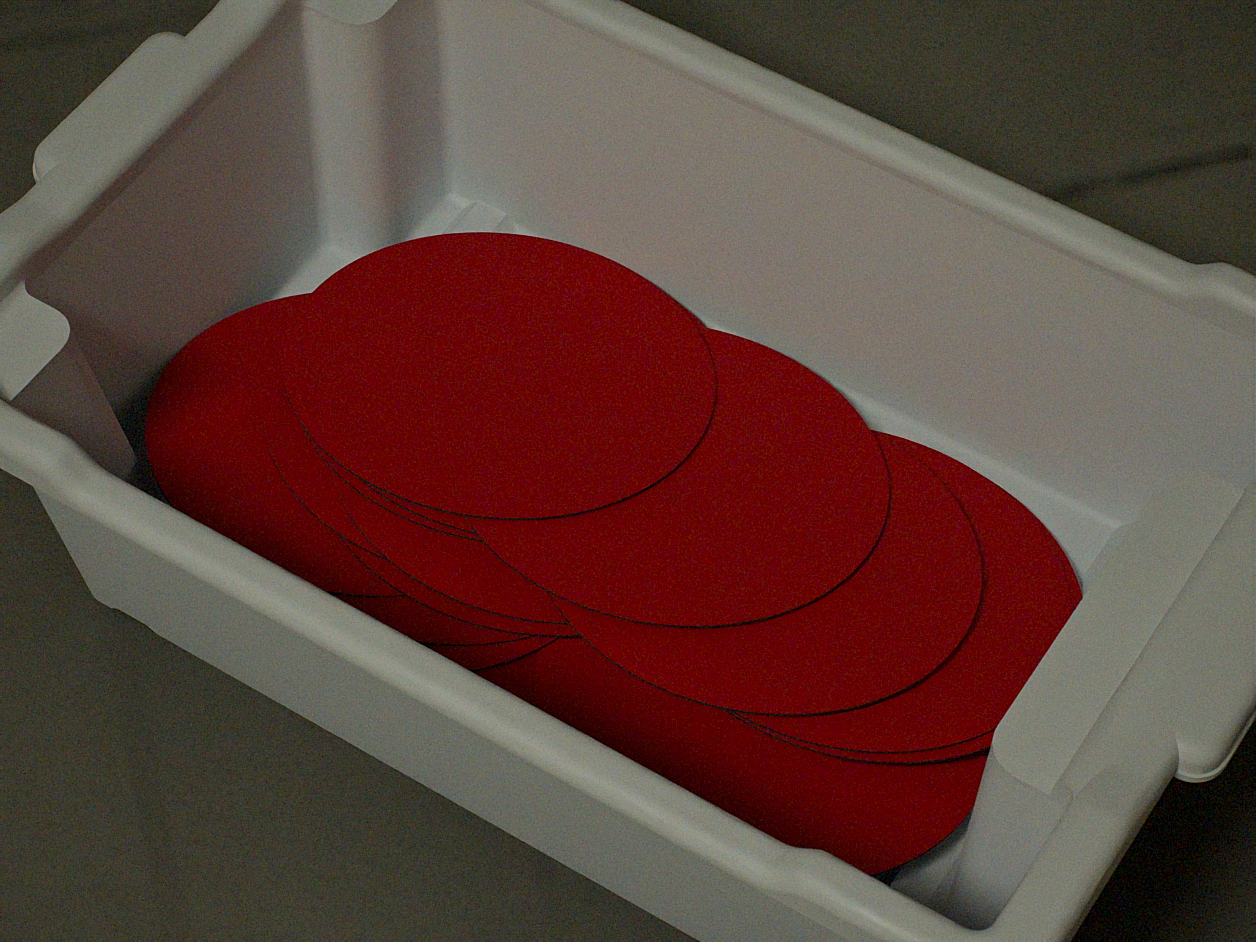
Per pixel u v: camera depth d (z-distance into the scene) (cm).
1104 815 116.3
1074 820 116.1
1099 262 134.5
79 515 132.3
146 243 139.9
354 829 133.6
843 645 135.0
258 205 146.6
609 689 134.3
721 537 138.5
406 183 151.0
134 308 141.0
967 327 141.3
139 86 138.5
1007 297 138.8
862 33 162.4
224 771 135.3
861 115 138.7
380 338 145.5
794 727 131.9
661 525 138.6
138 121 137.2
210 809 134.1
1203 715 119.6
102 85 138.6
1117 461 141.2
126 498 125.6
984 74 160.8
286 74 144.5
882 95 159.8
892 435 145.9
